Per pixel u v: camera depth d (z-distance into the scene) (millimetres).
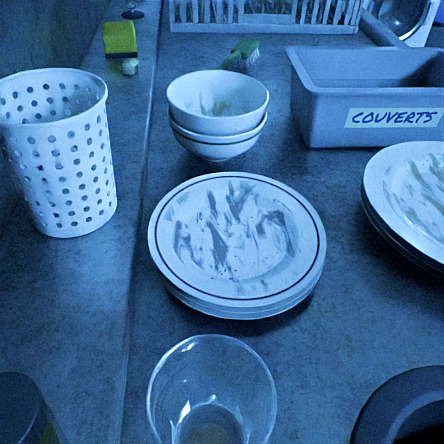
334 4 1143
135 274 410
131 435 303
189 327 374
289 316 386
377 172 500
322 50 648
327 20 1070
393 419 311
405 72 680
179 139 544
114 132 574
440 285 421
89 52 797
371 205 464
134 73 717
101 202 409
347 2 1054
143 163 522
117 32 769
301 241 415
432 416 352
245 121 505
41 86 403
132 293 385
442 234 440
